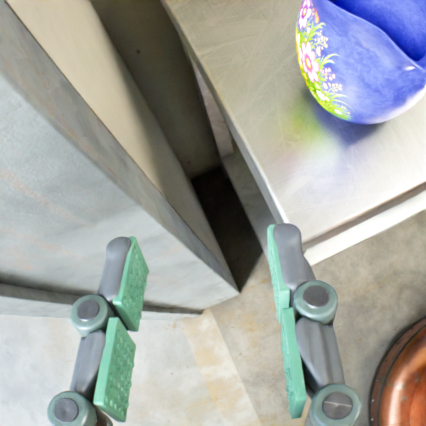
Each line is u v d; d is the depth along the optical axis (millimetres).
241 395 1055
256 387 1055
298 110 289
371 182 265
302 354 117
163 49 675
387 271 1091
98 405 114
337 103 235
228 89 302
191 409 1061
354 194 265
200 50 317
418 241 1100
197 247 482
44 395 1127
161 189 383
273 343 1085
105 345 128
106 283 148
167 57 699
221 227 1202
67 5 278
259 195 1004
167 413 1067
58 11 230
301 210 267
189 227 506
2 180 157
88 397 121
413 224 1116
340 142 277
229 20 322
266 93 296
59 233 234
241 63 307
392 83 196
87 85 233
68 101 171
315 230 262
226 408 1049
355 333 1057
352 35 179
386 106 218
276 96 294
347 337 1057
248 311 1121
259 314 1114
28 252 240
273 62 304
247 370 1073
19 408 1122
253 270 1152
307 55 221
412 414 773
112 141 239
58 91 160
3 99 116
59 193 190
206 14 328
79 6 352
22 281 285
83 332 136
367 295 1082
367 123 257
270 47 308
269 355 1076
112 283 147
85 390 118
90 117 204
